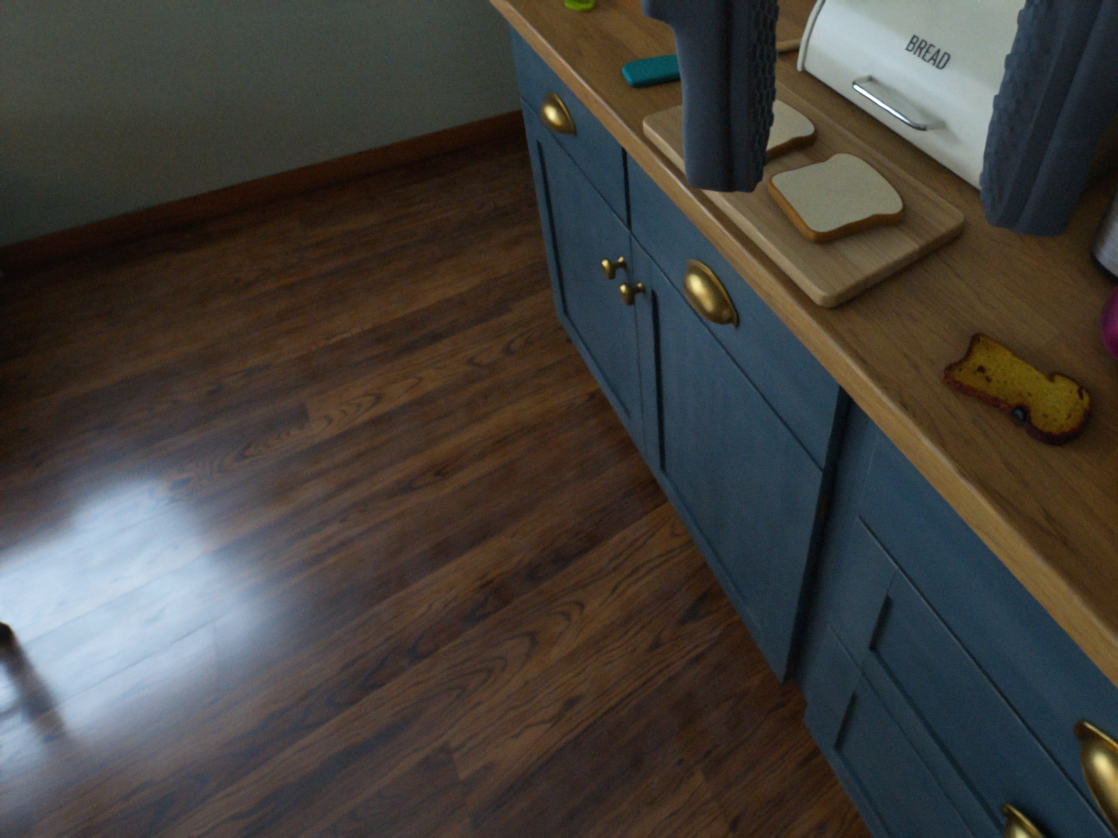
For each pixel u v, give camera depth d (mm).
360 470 1351
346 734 1030
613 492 1359
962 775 667
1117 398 543
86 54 1550
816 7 897
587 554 1262
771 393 748
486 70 2150
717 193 680
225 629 1122
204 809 953
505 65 2181
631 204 930
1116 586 428
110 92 1609
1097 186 777
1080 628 424
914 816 799
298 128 1898
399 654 1115
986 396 523
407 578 1205
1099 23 85
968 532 531
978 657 573
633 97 845
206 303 1641
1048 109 94
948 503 541
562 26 984
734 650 1160
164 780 973
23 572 1163
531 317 1691
